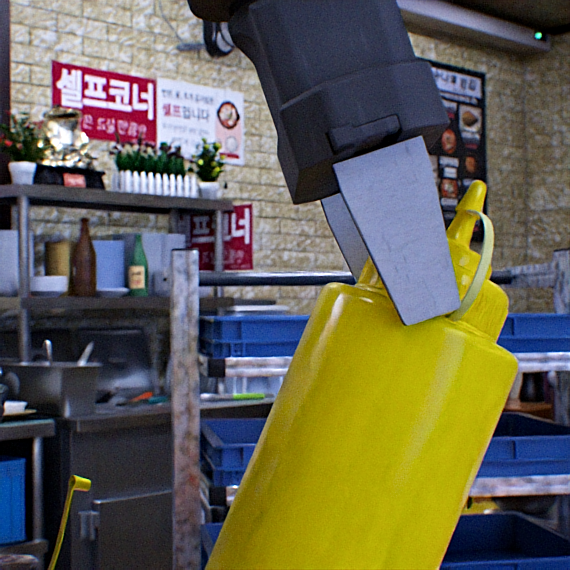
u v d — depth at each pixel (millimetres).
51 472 3389
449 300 396
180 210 4393
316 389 414
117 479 3445
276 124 469
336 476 402
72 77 4177
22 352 3565
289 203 5004
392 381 403
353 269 485
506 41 5946
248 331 1712
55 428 3372
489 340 415
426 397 403
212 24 4619
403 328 405
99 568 3344
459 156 5889
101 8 4285
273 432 424
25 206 3575
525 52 6209
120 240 4109
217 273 2151
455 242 440
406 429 402
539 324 1781
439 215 398
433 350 404
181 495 1842
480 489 1745
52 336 4085
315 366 418
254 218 4842
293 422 416
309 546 400
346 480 401
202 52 4644
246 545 412
